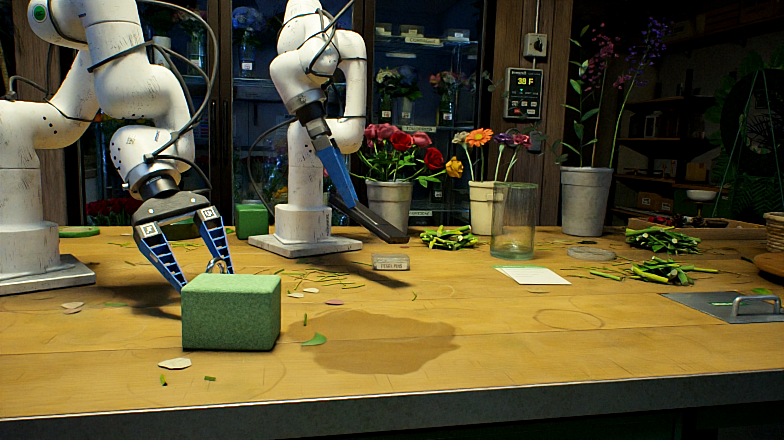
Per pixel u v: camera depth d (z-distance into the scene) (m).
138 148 0.815
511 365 0.643
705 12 5.450
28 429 0.493
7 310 0.781
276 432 0.541
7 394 0.533
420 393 0.566
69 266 0.948
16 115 0.879
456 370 0.624
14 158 0.880
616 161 6.088
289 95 1.008
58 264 0.950
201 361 0.626
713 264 1.259
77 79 0.968
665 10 6.011
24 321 0.738
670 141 5.825
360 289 0.951
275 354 0.653
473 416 0.582
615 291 0.992
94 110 0.990
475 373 0.617
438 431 0.600
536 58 3.277
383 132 1.526
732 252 1.419
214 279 0.685
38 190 0.922
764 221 4.151
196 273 1.025
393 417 0.564
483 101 3.200
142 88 0.824
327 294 0.914
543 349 0.697
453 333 0.745
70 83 0.973
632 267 1.096
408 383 0.586
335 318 0.792
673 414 0.660
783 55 3.111
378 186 1.459
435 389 0.575
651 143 6.162
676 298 0.962
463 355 0.669
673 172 5.879
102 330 0.714
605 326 0.795
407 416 0.567
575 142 6.032
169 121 0.870
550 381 0.603
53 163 2.818
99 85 0.809
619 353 0.691
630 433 0.656
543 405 0.598
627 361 0.666
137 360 0.623
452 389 0.578
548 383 0.601
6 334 0.689
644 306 0.903
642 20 5.015
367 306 0.854
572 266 1.183
